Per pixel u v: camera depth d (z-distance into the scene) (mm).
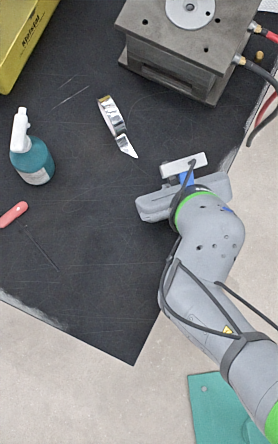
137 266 1454
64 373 2277
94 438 2242
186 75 1404
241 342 1036
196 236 1156
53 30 1544
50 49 1537
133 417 2253
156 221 1339
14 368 2280
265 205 2374
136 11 1333
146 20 1334
